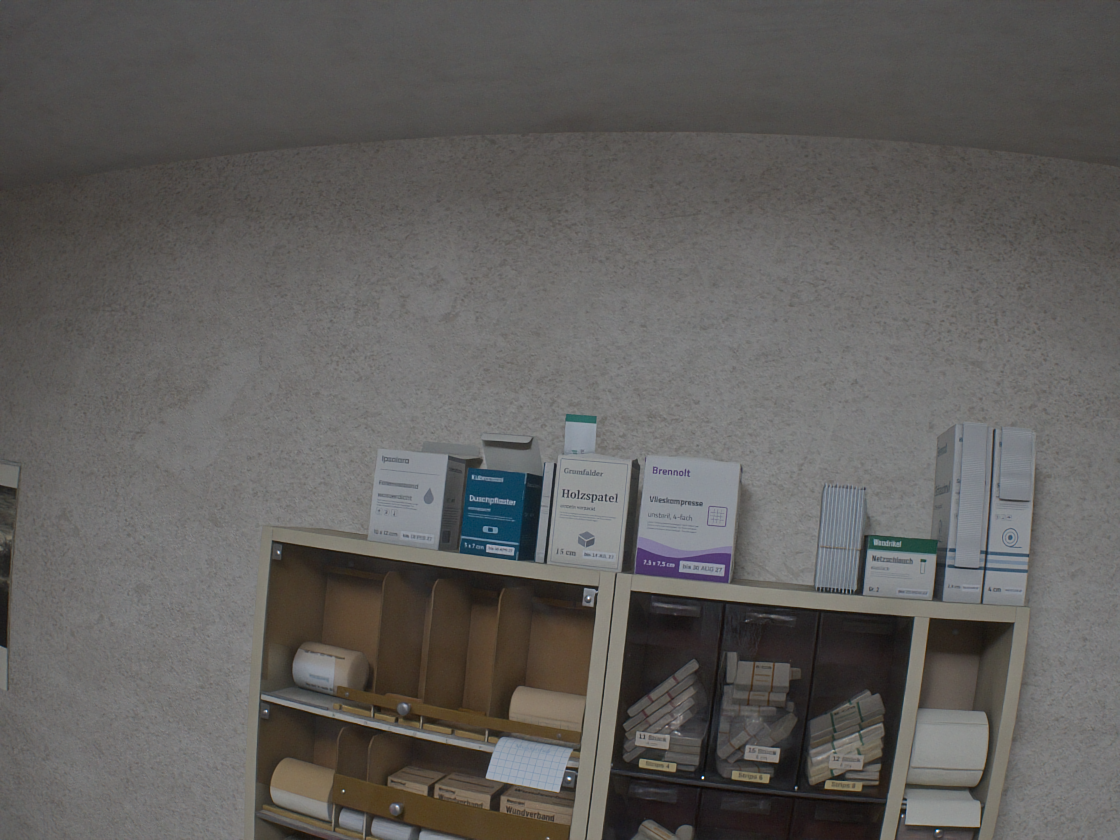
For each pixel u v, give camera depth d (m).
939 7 0.841
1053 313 1.110
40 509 1.566
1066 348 1.100
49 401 1.593
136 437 1.509
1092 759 1.011
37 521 1.566
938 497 1.075
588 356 1.292
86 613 1.500
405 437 1.355
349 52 1.128
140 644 1.454
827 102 1.127
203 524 1.442
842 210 1.215
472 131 1.377
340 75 1.200
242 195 1.511
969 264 1.154
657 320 1.270
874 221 1.200
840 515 1.022
